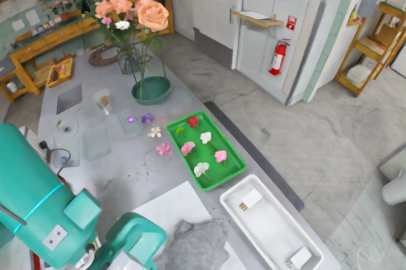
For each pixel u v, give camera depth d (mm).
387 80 2460
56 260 147
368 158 1469
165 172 530
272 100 2038
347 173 1395
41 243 141
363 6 1239
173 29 3419
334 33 1290
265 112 1916
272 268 331
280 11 1399
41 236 142
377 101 2046
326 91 2159
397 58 2562
